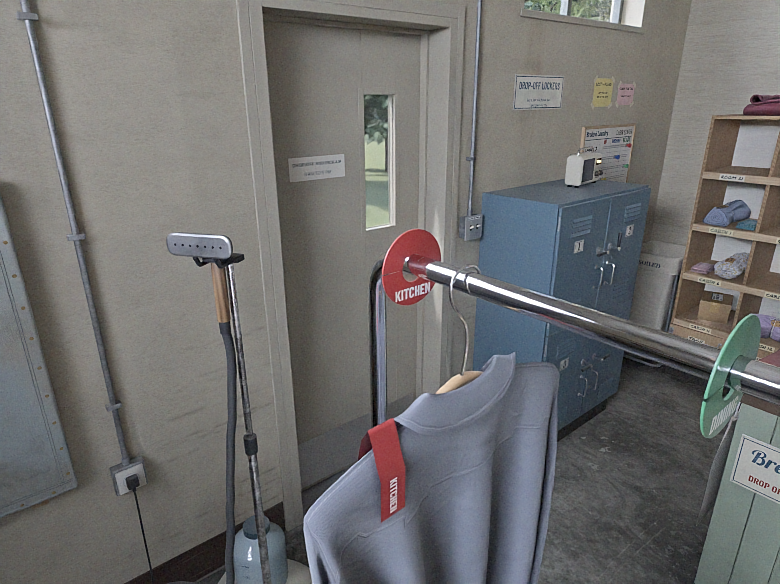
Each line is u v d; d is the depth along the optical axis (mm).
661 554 2135
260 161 1735
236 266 1794
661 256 3376
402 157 2330
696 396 3261
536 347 2444
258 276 1858
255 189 1751
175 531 1920
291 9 1667
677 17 3230
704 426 354
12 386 1410
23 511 1565
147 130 1504
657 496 2446
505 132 2495
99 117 1420
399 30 2091
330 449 2526
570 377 2628
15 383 1412
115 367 1625
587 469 2629
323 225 2158
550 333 2385
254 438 1377
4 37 1252
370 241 2341
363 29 2020
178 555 1953
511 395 660
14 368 1401
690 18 3314
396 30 2082
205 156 1629
